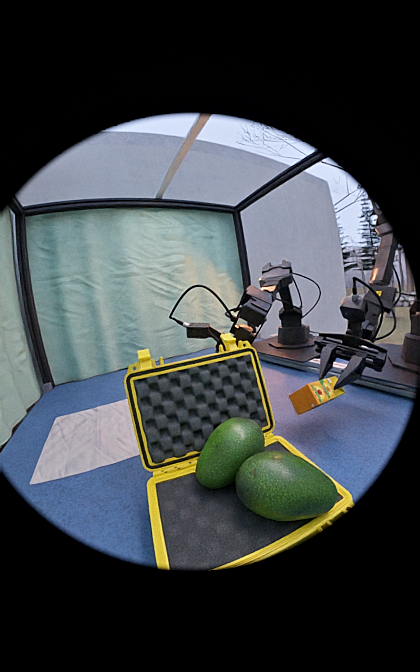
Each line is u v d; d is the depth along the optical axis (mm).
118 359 1023
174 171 728
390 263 336
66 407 620
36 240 777
